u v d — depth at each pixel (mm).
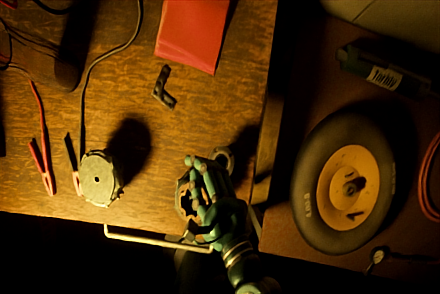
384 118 600
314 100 600
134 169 561
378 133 553
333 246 703
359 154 594
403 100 571
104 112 503
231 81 471
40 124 512
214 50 441
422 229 736
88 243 1503
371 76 524
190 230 335
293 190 657
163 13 411
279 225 767
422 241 755
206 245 1331
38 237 1058
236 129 514
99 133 524
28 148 536
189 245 697
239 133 517
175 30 425
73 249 1526
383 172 602
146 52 449
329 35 524
